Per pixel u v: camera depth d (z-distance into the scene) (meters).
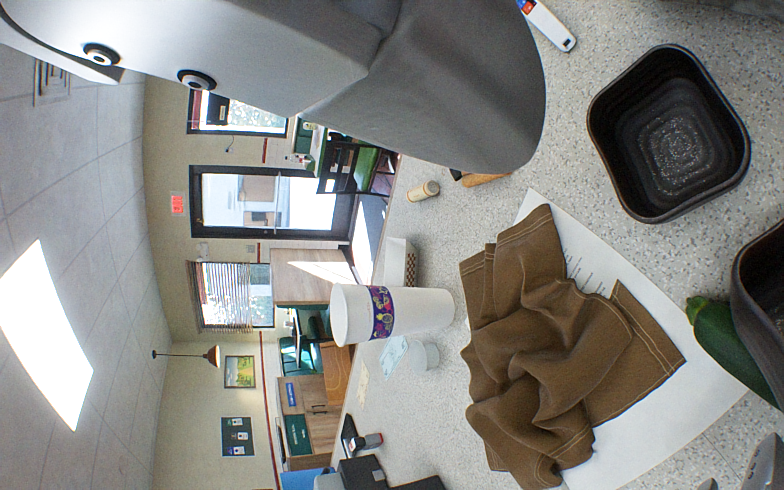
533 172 0.312
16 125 0.700
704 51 0.111
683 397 0.143
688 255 0.155
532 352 0.270
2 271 0.724
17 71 0.567
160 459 2.401
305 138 3.199
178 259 3.473
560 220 0.279
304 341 3.685
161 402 3.067
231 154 3.108
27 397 0.769
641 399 0.177
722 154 0.115
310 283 3.373
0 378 0.590
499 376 0.320
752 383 0.078
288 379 3.518
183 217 3.246
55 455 0.838
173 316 3.837
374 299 0.401
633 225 0.203
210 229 3.520
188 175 3.032
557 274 0.271
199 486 2.324
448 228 0.472
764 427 0.069
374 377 0.753
